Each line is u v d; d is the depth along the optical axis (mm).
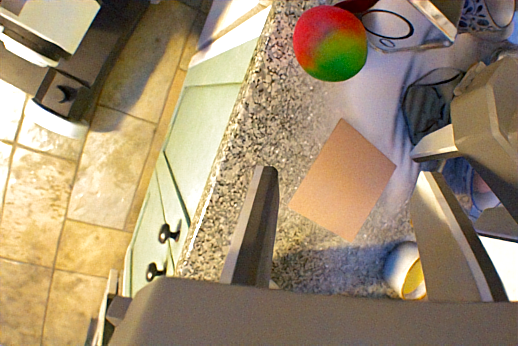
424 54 370
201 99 673
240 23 576
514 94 108
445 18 233
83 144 1034
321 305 54
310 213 360
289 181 340
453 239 77
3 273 1018
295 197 346
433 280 88
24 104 925
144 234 863
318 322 51
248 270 74
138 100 1068
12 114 915
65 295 1136
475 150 119
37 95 787
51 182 1019
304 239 370
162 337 51
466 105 120
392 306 52
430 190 96
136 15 839
